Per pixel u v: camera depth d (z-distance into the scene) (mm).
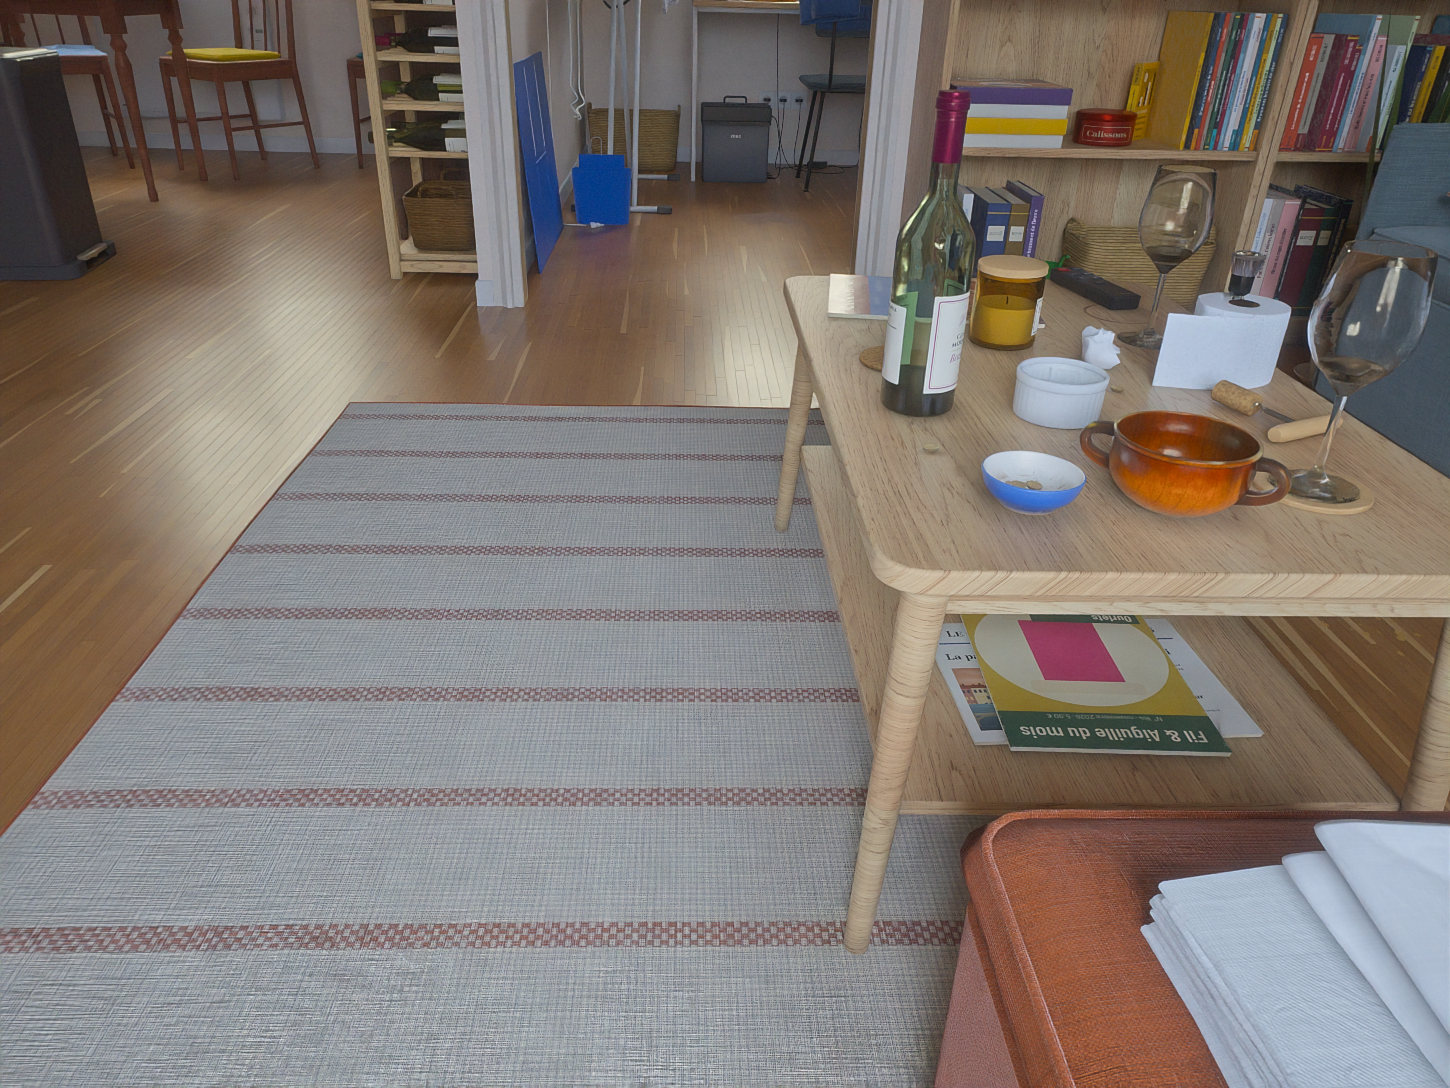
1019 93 2419
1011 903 549
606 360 2518
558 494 1845
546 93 3631
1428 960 420
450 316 2811
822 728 1280
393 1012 917
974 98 2422
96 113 5186
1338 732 1040
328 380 2345
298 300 2908
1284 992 438
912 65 2658
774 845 1104
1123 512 874
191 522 1727
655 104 5230
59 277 3013
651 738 1255
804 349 1270
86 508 1762
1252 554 814
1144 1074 455
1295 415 1087
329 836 1101
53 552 1628
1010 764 984
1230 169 2619
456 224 3129
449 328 2715
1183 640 1172
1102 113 2504
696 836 1112
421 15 3270
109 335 2587
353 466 1928
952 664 1118
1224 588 790
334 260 3323
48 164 2946
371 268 3246
